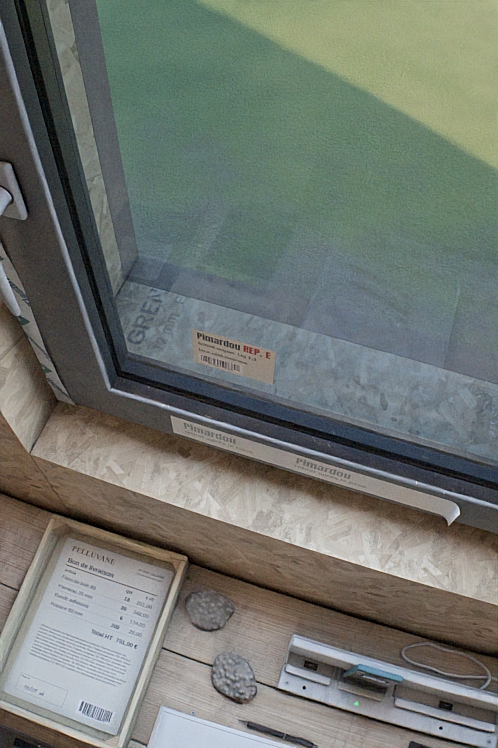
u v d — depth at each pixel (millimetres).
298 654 1018
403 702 971
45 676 1001
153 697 1002
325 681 989
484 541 863
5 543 1137
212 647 1050
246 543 929
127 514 1015
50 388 938
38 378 891
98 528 1098
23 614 1050
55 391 949
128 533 1123
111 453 927
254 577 1089
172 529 999
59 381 908
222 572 1134
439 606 898
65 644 1032
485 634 955
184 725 979
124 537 1090
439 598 865
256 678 1023
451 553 854
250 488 903
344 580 931
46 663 1013
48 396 939
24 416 880
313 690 994
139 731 972
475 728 958
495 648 1012
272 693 1010
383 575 853
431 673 1028
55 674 1004
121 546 1126
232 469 918
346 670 1011
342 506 890
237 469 918
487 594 823
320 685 998
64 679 1000
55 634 1040
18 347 812
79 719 966
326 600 1067
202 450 933
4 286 580
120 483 902
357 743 967
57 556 1118
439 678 1005
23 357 832
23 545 1136
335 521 878
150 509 946
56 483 1008
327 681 989
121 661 1020
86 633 1044
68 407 966
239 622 1074
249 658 1041
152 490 898
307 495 898
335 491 902
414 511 887
